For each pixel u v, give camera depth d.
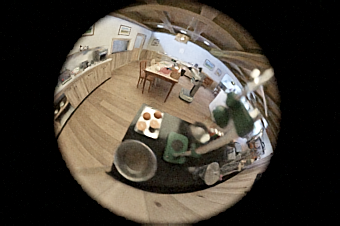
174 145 0.466
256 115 0.063
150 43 3.391
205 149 0.208
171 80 1.506
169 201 0.114
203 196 0.130
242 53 0.565
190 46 3.159
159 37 2.966
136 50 3.103
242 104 0.105
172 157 0.403
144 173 0.241
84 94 0.931
